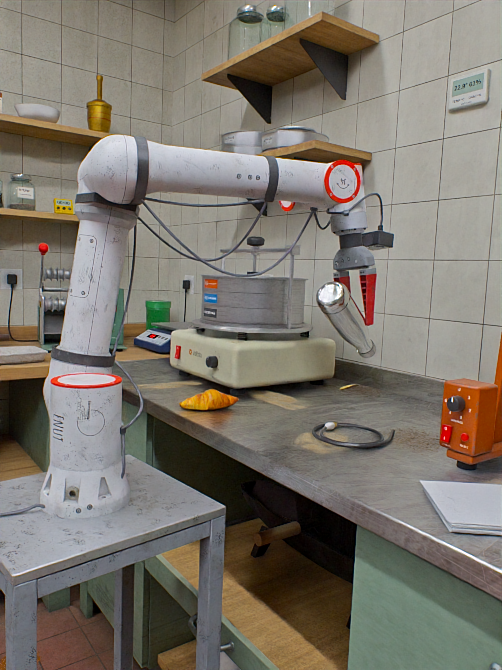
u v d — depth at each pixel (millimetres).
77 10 2254
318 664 1026
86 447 888
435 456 989
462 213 1354
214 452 1530
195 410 1246
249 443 1021
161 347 2022
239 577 1307
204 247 2351
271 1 1931
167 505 945
